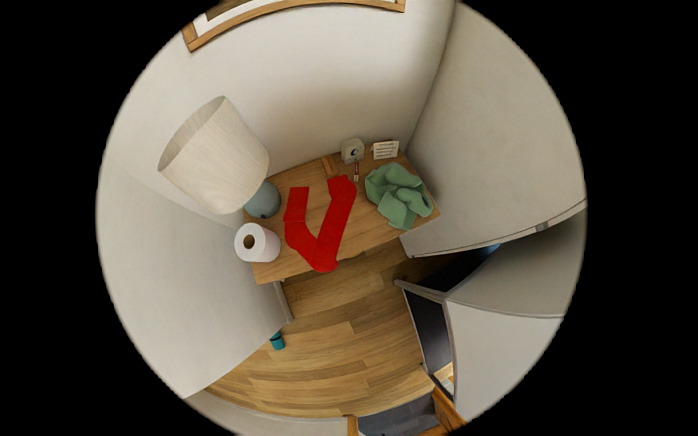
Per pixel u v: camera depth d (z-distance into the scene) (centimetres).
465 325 27.0
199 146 13.2
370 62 24.3
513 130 14.9
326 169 49.3
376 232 44.9
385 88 33.5
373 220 46.2
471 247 45.2
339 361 85.5
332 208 47.5
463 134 33.0
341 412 54.1
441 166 50.0
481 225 37.9
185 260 34.7
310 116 37.0
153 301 12.0
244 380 66.2
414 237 93.8
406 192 41.4
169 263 25.9
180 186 15.1
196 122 18.5
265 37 11.2
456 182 45.1
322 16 9.8
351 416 48.7
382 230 45.0
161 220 26.6
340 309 103.2
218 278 50.3
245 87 20.6
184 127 16.3
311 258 42.3
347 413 52.9
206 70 10.7
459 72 19.6
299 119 36.5
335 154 55.4
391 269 112.5
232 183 22.1
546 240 14.4
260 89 23.1
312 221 46.7
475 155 32.0
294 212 46.7
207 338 25.6
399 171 44.7
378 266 113.8
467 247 47.6
